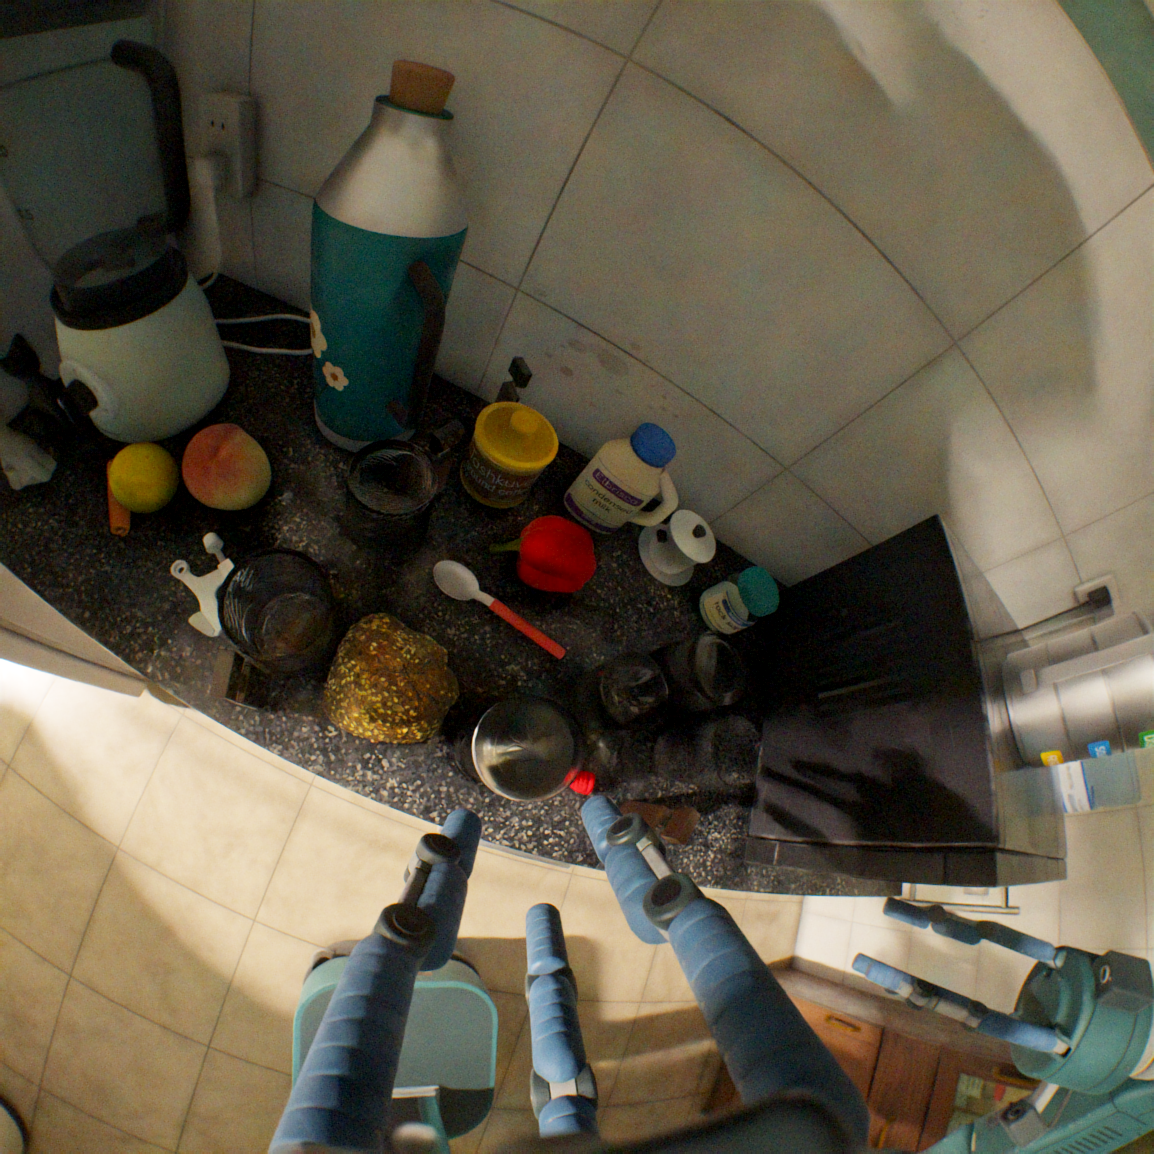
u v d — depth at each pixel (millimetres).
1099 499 304
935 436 366
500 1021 777
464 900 98
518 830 333
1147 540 293
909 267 252
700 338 389
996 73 103
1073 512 337
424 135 180
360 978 54
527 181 299
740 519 586
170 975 507
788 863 343
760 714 510
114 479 239
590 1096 63
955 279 239
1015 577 459
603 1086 754
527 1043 767
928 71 127
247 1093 433
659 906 79
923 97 144
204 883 655
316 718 302
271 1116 422
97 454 277
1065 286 187
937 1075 401
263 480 318
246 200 340
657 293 363
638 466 407
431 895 90
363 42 197
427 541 412
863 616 419
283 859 771
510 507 473
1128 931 337
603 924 1016
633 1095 759
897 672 346
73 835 533
